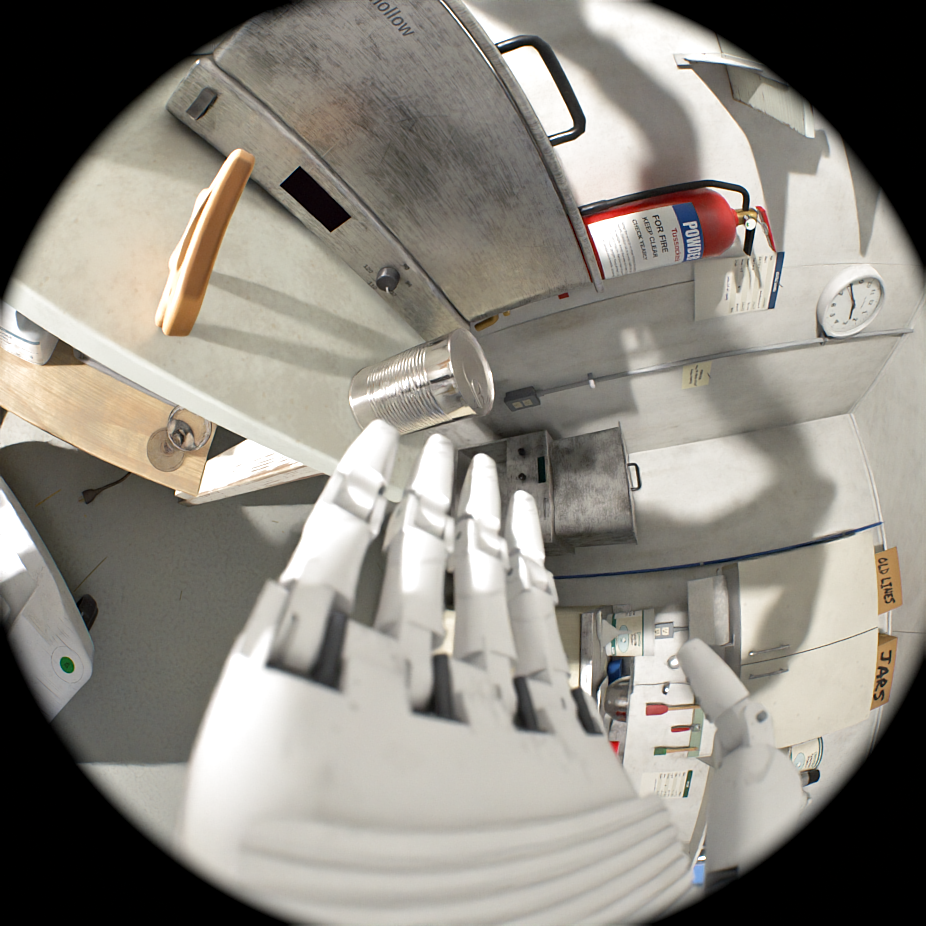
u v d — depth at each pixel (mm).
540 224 246
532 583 98
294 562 53
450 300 339
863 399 857
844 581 682
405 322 388
